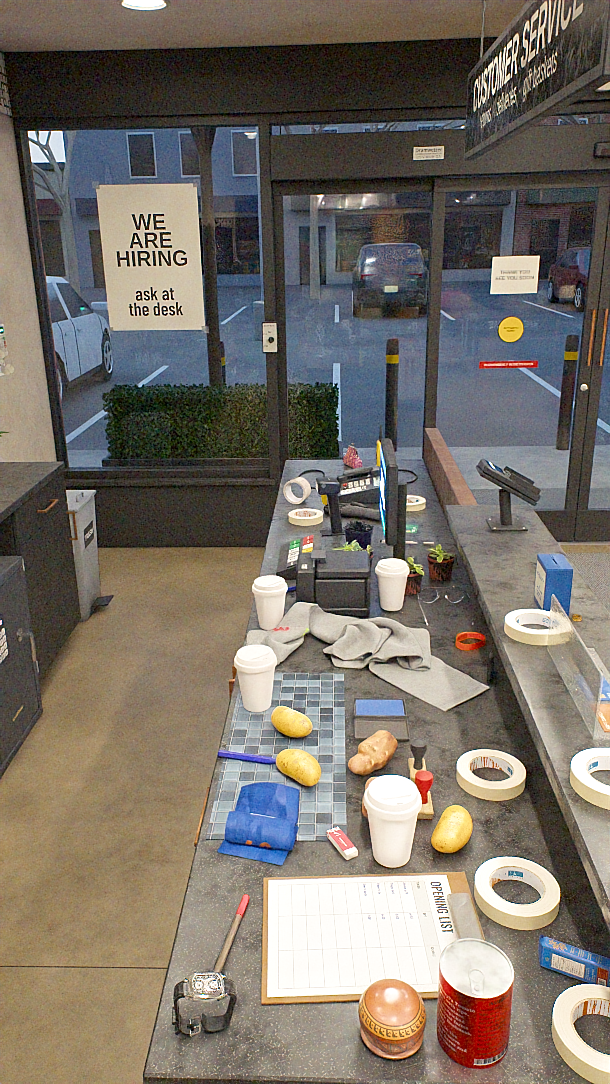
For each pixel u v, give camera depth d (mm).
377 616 2234
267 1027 1083
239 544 5386
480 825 1438
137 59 4478
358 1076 1020
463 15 3926
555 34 1581
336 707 1802
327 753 1642
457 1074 1020
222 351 7481
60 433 5277
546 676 1570
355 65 4439
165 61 4475
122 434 5552
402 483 2492
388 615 2239
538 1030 1074
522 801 1497
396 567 2220
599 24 1319
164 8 3678
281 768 1559
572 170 4535
